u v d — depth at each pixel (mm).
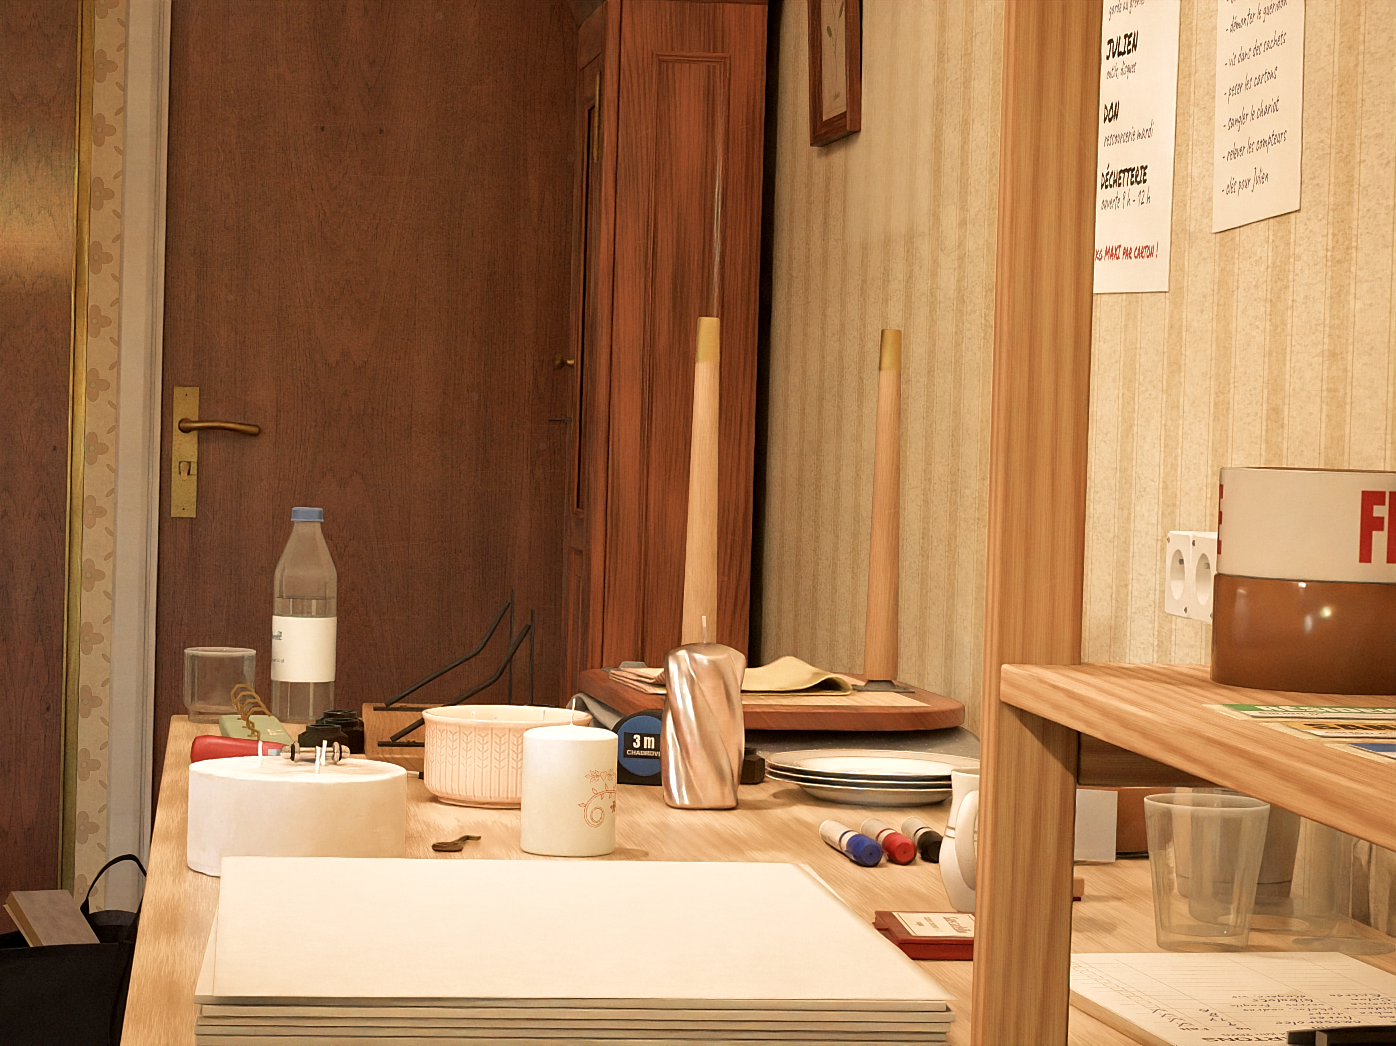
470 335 5539
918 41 3709
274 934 1783
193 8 5452
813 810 2675
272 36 5472
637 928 1844
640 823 2557
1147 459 2752
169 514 5477
